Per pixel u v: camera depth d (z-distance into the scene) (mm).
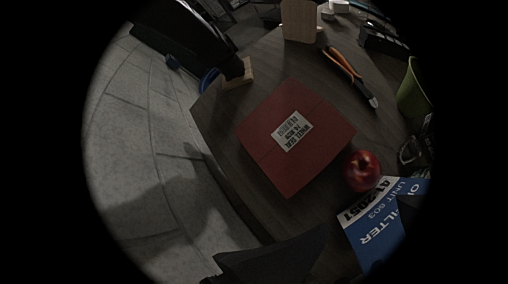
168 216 174
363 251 54
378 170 119
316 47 259
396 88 161
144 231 108
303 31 243
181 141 397
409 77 86
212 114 331
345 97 215
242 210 378
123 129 194
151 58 641
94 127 102
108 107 162
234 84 306
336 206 184
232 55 250
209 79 1070
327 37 251
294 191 184
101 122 127
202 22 118
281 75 278
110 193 91
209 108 341
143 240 94
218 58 212
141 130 255
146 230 113
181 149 368
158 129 327
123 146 174
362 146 187
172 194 224
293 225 204
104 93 154
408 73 86
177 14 79
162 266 80
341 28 238
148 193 171
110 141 141
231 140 291
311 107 200
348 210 152
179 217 194
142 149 226
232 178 271
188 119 561
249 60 306
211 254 172
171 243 132
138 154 206
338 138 174
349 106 209
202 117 344
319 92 238
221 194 366
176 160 315
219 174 446
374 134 180
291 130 205
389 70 171
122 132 187
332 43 243
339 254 149
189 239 171
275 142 211
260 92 289
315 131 190
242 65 286
